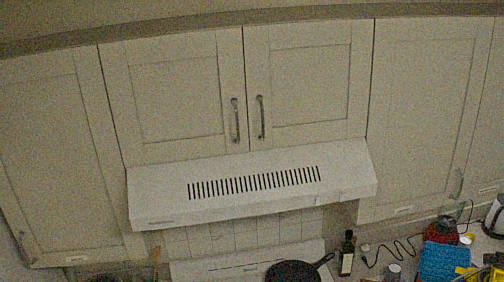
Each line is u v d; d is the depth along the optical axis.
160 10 1.200
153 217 1.026
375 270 1.689
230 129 1.077
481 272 1.015
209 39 0.951
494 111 1.231
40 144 1.004
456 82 1.146
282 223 1.694
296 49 1.010
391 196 1.317
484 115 1.220
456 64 1.116
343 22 0.988
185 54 0.958
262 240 1.721
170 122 1.045
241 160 1.111
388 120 1.165
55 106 0.964
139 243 1.211
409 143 1.222
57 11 1.136
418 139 1.222
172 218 1.038
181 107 1.030
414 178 1.299
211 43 0.957
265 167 1.106
